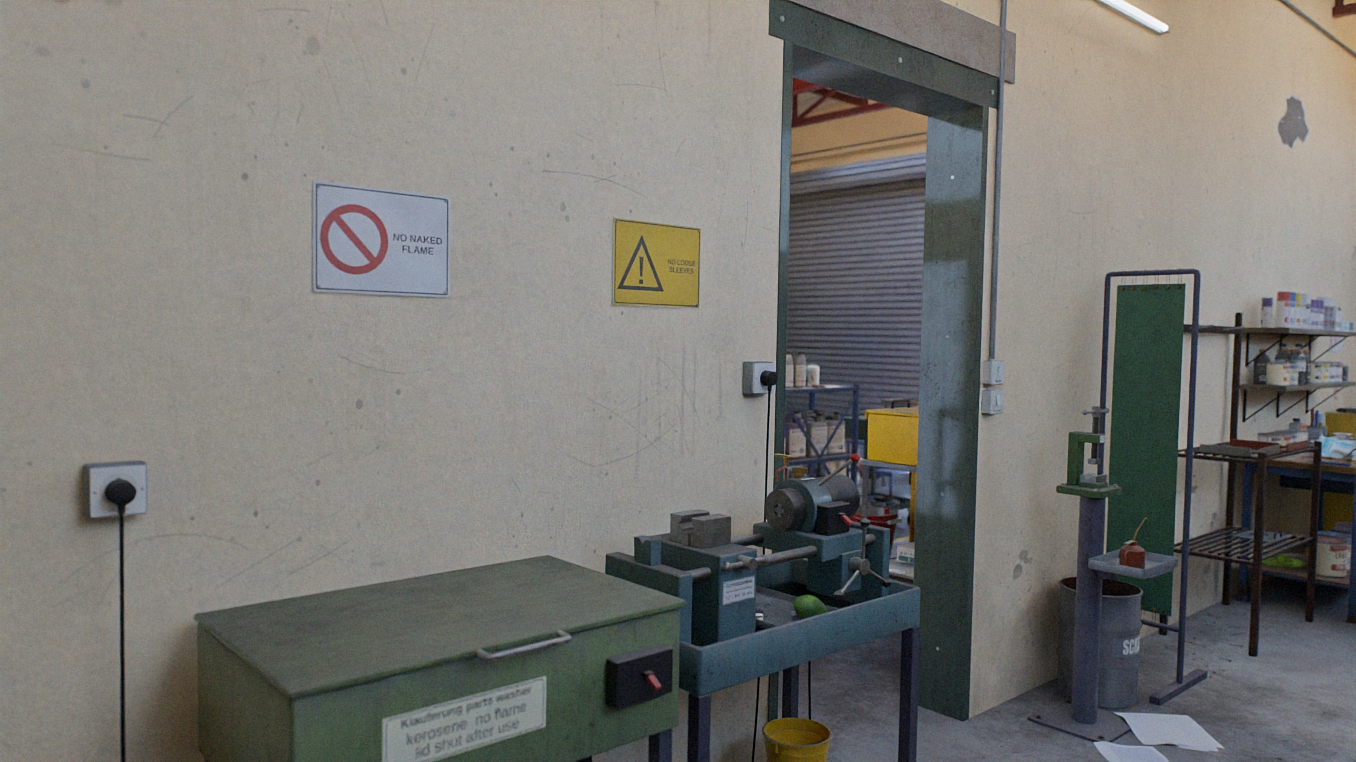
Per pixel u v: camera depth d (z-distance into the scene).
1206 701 3.831
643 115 2.426
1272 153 5.556
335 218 1.909
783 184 2.781
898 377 10.484
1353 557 4.949
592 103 2.319
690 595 2.025
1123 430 4.101
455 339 2.104
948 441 3.606
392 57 1.977
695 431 2.600
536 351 2.246
